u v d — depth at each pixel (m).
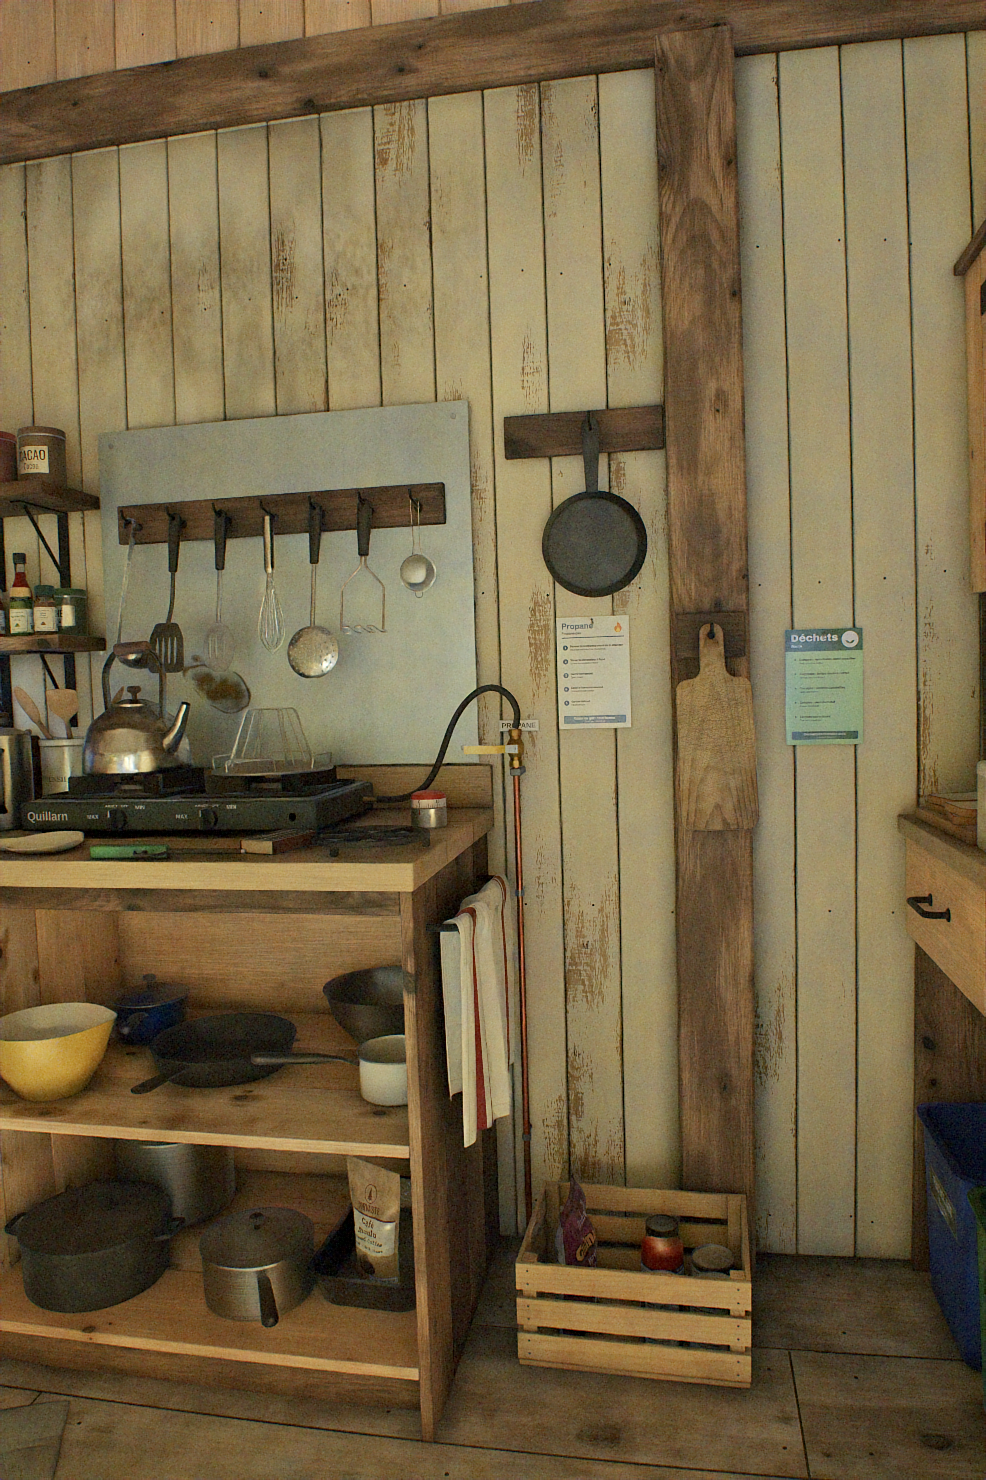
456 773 1.947
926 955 1.794
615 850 1.922
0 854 1.526
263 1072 1.692
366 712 1.978
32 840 1.573
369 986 1.952
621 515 1.798
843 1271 1.844
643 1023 1.933
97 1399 1.553
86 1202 1.723
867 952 1.848
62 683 2.114
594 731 1.915
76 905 1.498
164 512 2.008
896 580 1.798
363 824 1.756
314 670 1.882
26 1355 1.639
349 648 1.976
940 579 1.785
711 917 1.797
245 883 1.398
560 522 1.820
